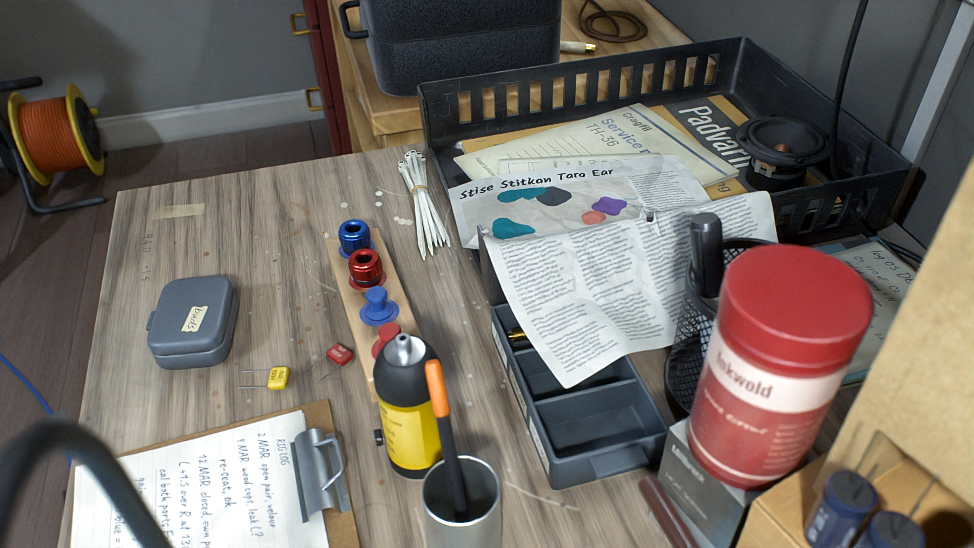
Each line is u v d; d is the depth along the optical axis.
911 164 0.599
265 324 0.547
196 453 0.456
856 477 0.282
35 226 1.867
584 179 0.640
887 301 0.540
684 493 0.378
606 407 0.474
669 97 0.771
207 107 2.133
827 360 0.277
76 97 1.896
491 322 0.544
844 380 0.486
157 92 2.072
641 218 0.526
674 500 0.389
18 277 1.722
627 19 0.931
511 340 0.526
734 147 0.688
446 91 0.698
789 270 0.299
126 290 0.577
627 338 0.491
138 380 0.508
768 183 0.620
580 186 0.631
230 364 0.518
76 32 1.916
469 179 0.676
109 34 1.941
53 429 0.151
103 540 0.412
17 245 1.811
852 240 0.608
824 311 0.281
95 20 1.910
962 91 0.550
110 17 1.915
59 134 1.830
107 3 1.892
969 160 0.556
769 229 0.551
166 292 0.532
